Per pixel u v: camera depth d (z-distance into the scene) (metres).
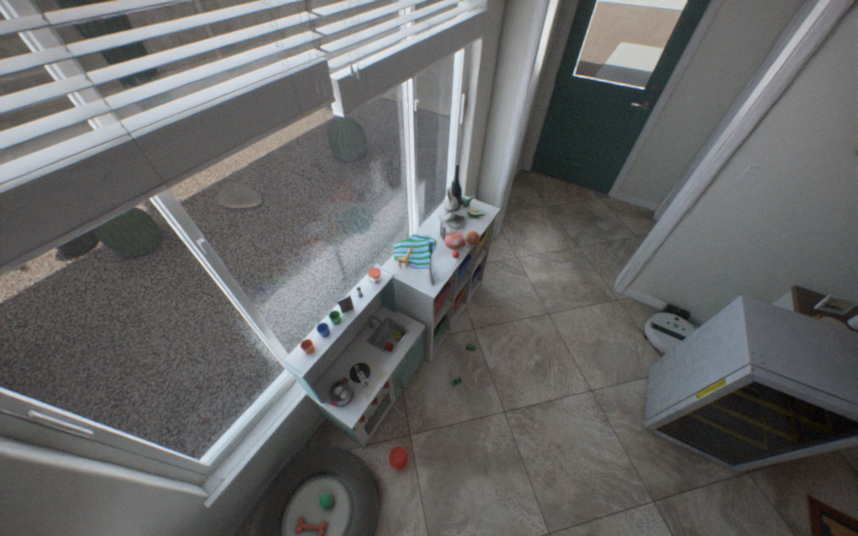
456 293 2.103
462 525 1.669
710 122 2.641
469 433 1.953
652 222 3.196
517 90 2.059
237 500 1.559
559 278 2.735
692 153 2.839
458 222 2.000
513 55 1.943
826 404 1.247
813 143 1.509
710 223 1.957
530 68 1.927
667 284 2.368
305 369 1.323
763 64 2.185
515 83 2.039
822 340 1.410
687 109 2.666
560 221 3.208
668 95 2.660
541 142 3.492
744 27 2.224
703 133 2.710
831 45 1.305
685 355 1.833
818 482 1.788
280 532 1.591
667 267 2.284
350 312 1.502
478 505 1.724
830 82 1.367
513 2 1.776
